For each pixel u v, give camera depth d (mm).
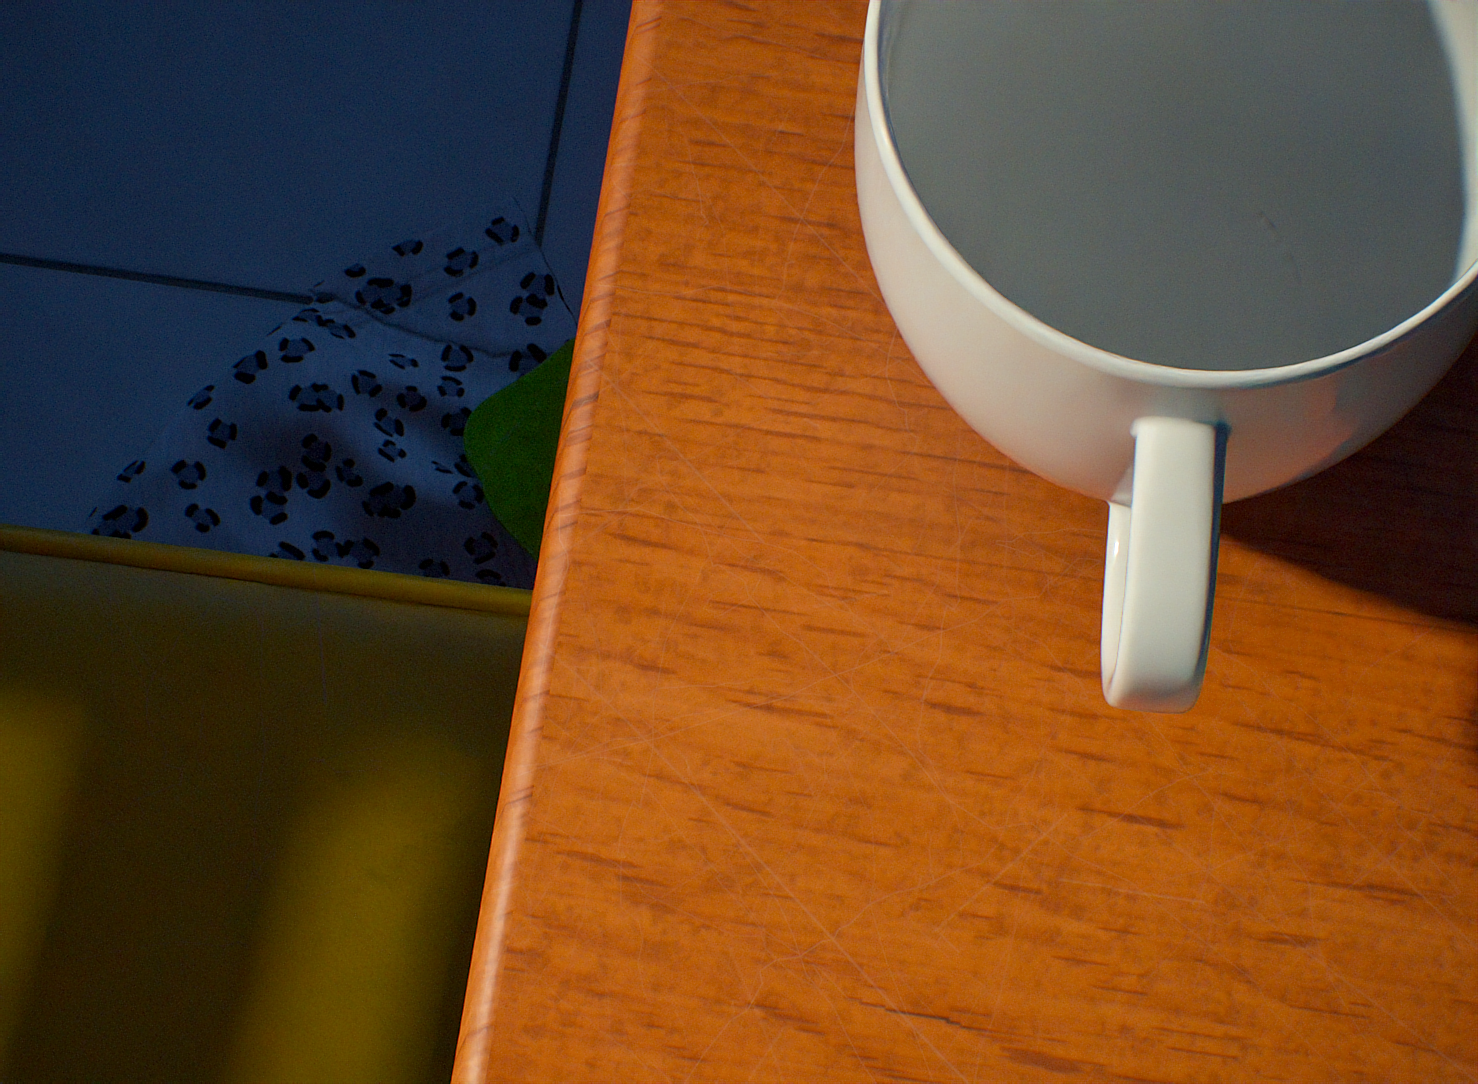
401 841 869
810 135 594
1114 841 566
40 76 1404
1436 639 573
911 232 485
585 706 573
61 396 1374
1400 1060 558
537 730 572
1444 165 540
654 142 594
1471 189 531
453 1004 860
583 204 1388
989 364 494
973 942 563
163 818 873
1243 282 580
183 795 874
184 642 882
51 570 889
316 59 1404
